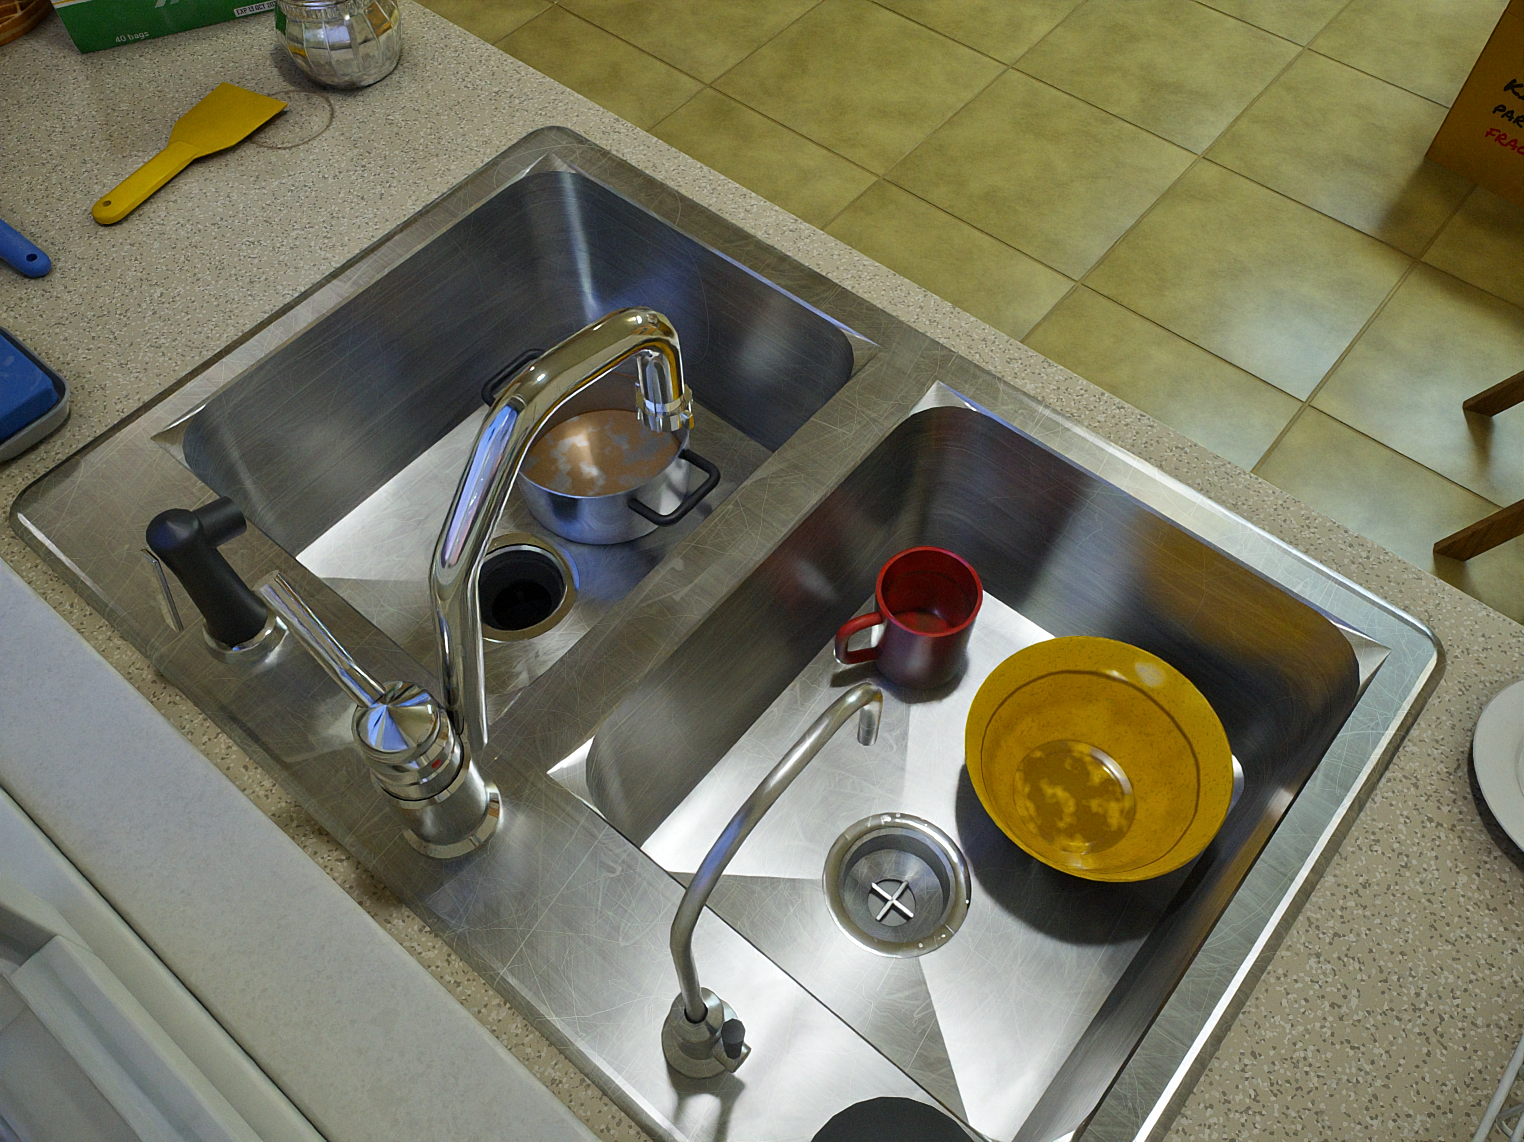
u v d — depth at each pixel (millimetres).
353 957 518
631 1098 646
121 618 806
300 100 1099
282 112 1090
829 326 953
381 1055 497
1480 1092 649
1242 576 832
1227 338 2165
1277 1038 665
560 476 1110
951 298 2222
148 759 568
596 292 1152
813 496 856
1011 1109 823
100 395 915
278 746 757
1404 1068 656
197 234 1007
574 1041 662
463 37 1147
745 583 827
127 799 557
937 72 2572
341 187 1037
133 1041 451
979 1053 846
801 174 2405
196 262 990
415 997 509
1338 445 2035
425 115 1087
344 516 1083
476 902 704
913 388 908
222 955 519
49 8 1169
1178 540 850
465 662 624
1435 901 704
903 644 936
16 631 605
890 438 895
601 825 728
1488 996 676
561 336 1191
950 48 2616
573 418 1146
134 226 1013
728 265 988
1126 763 949
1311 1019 670
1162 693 916
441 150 1061
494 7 2706
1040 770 954
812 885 911
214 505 721
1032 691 939
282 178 1043
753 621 875
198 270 985
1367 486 1990
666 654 791
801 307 961
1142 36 2633
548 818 731
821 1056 658
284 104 1080
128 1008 464
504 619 1177
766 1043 661
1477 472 2004
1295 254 2276
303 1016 506
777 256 983
